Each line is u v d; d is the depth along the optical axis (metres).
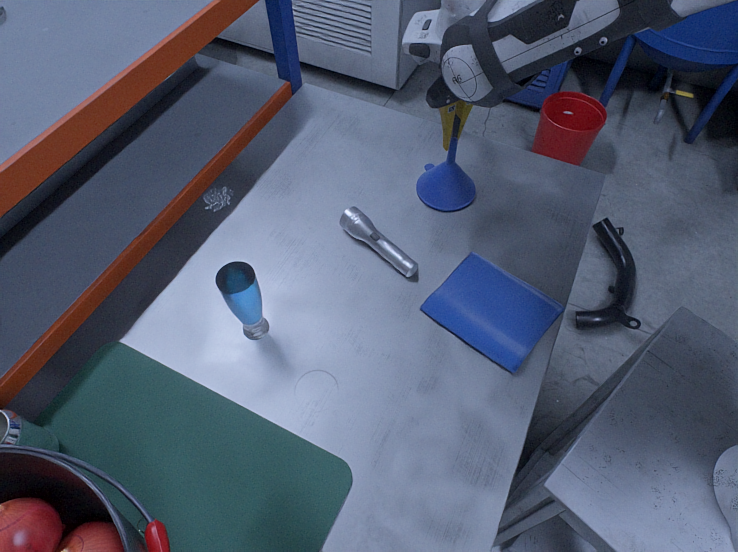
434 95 0.741
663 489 0.640
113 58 0.749
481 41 0.501
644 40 1.959
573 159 2.104
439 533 0.626
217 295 0.828
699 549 0.602
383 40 2.197
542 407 1.587
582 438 0.677
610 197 2.100
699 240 1.968
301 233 0.903
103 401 0.721
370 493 0.653
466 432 0.698
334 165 1.002
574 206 0.937
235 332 0.789
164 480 0.659
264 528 0.627
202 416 0.708
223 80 1.148
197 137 1.037
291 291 0.832
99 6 0.835
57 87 0.709
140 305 0.817
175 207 0.939
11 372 0.742
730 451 0.657
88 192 0.949
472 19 0.513
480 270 0.848
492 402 0.722
